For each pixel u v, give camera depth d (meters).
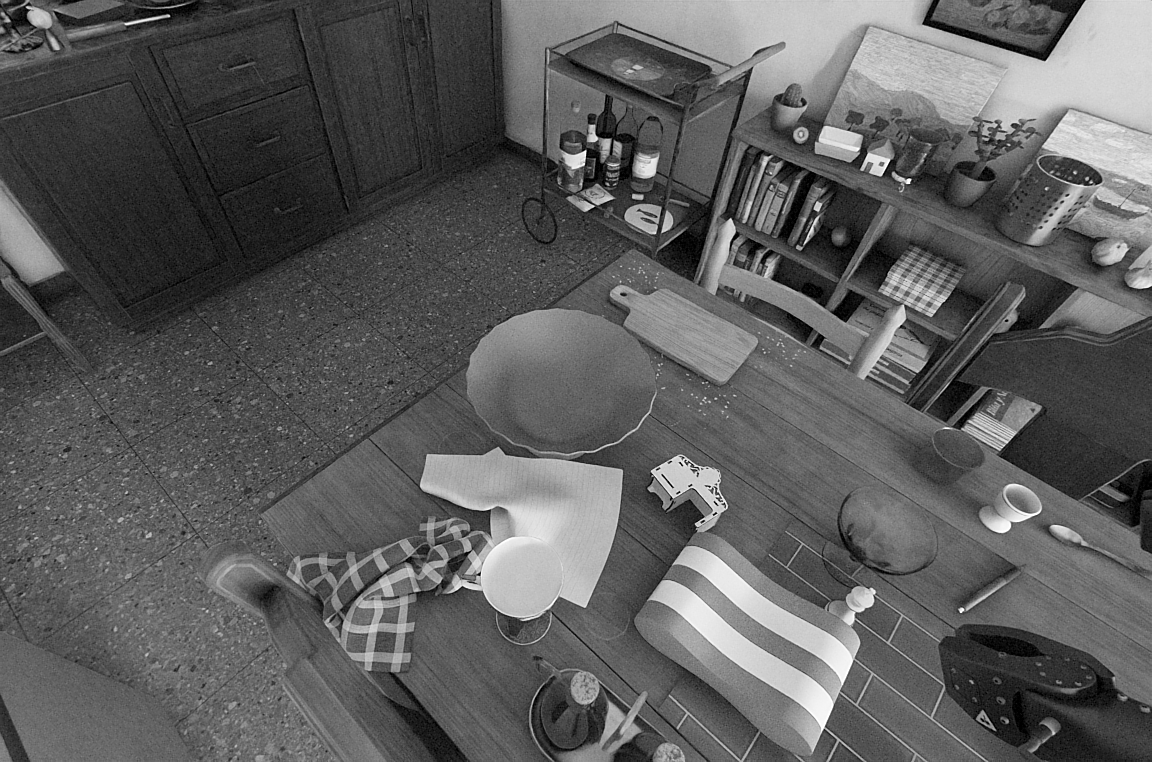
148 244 1.811
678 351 1.018
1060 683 0.496
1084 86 1.382
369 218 2.471
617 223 2.116
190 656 1.368
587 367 0.899
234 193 1.939
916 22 1.526
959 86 1.517
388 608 0.717
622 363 0.868
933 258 1.748
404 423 0.909
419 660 0.695
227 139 1.825
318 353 1.980
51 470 1.652
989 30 1.434
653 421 0.936
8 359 1.896
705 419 0.944
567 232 2.479
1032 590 0.791
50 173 1.530
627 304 1.087
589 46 1.948
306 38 1.823
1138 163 1.373
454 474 0.848
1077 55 1.361
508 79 2.624
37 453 1.684
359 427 1.798
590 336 0.895
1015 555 0.822
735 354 1.020
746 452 0.908
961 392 1.925
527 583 0.677
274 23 1.742
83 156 1.563
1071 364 0.867
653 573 0.777
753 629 0.680
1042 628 0.759
